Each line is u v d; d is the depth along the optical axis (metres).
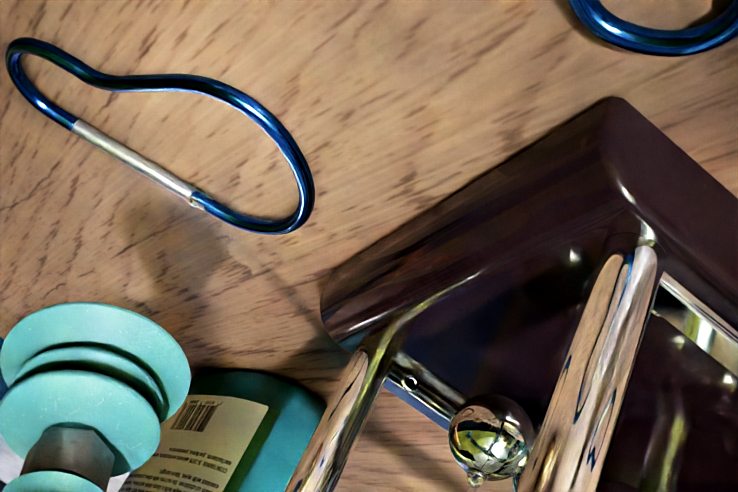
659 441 0.191
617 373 0.125
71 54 0.202
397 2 0.146
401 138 0.175
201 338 0.318
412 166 0.181
